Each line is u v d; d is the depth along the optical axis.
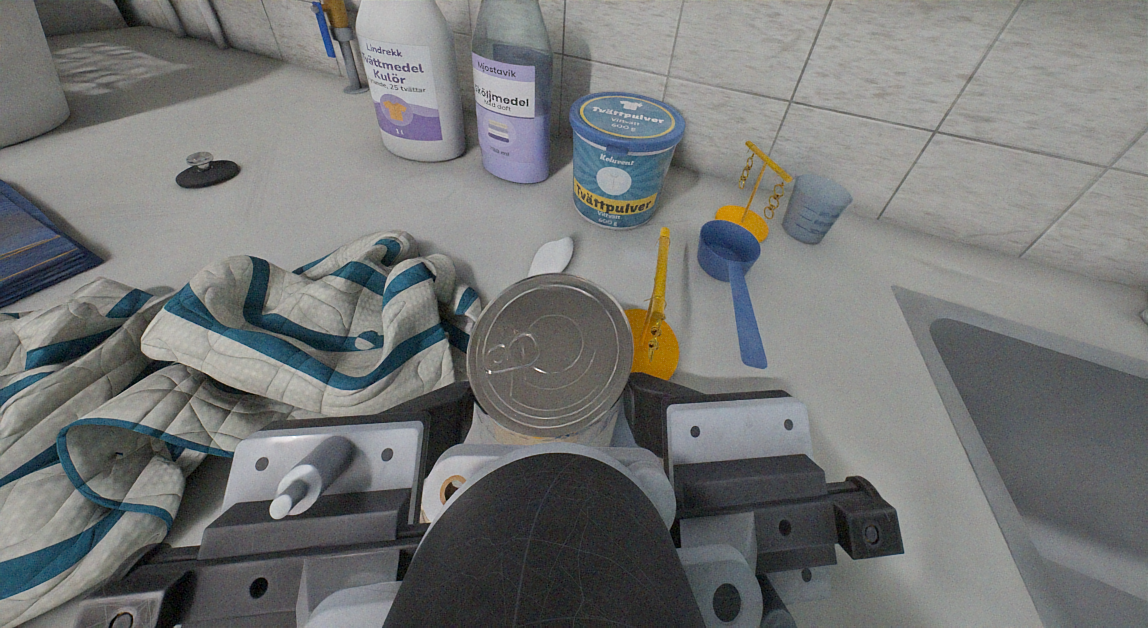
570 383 0.152
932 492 0.218
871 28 0.365
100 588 0.070
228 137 0.462
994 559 0.196
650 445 0.140
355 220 0.361
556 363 0.158
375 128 0.519
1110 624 0.350
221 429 0.188
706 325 0.300
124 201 0.351
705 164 0.498
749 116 0.447
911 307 0.338
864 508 0.090
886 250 0.405
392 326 0.221
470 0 0.502
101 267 0.289
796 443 0.104
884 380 0.275
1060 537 0.397
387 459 0.091
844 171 0.439
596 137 0.325
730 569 0.072
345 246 0.291
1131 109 0.329
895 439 0.241
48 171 0.375
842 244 0.406
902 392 0.269
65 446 0.159
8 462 0.158
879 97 0.391
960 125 0.378
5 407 0.160
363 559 0.076
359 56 0.624
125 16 0.823
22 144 0.408
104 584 0.070
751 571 0.073
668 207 0.431
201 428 0.183
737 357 0.279
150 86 0.557
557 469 0.068
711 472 0.095
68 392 0.174
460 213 0.385
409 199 0.396
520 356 0.159
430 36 0.383
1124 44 0.311
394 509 0.082
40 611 0.142
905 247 0.413
